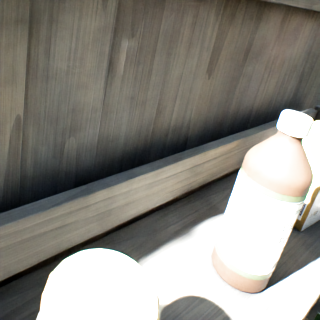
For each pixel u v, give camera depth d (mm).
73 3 308
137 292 212
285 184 314
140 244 412
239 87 597
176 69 453
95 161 420
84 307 197
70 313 192
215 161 508
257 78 619
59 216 321
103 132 408
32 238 308
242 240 351
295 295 378
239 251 356
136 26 373
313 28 706
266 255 345
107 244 404
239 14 499
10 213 294
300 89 809
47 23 301
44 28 302
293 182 314
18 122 312
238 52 534
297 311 358
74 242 352
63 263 224
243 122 653
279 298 370
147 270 377
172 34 408
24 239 301
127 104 412
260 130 591
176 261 396
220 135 625
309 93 873
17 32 278
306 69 786
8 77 289
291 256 436
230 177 604
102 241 407
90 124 377
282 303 364
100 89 365
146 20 377
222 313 341
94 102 368
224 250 373
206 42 466
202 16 441
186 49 449
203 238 441
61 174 382
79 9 314
